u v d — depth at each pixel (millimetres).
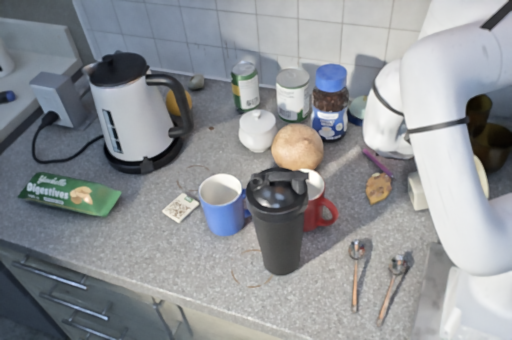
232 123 1087
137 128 927
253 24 1059
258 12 1031
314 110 971
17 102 1222
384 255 803
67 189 889
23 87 1270
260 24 1052
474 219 465
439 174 478
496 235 466
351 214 871
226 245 845
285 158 907
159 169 999
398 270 777
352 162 966
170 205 915
